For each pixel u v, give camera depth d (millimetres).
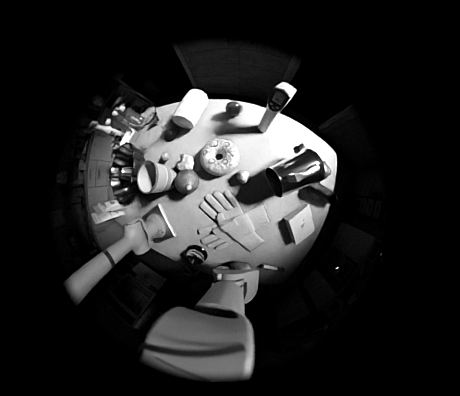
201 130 231
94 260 54
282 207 251
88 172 405
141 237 211
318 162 117
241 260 314
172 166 271
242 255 308
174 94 739
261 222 264
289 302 1045
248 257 307
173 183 254
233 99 718
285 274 307
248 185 253
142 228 226
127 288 1028
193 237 319
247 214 265
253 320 1912
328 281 567
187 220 306
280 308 1134
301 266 1129
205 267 348
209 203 277
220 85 538
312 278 920
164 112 219
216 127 223
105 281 779
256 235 277
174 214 309
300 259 280
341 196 723
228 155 208
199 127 229
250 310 1702
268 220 260
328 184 195
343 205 736
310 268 1112
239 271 165
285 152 210
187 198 289
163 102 799
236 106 155
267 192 249
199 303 65
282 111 652
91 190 534
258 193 254
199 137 238
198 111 174
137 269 1415
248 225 264
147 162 171
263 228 275
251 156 232
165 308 1398
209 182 267
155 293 1122
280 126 188
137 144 268
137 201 330
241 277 145
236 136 223
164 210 313
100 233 770
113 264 93
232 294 85
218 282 126
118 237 1220
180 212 304
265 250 291
